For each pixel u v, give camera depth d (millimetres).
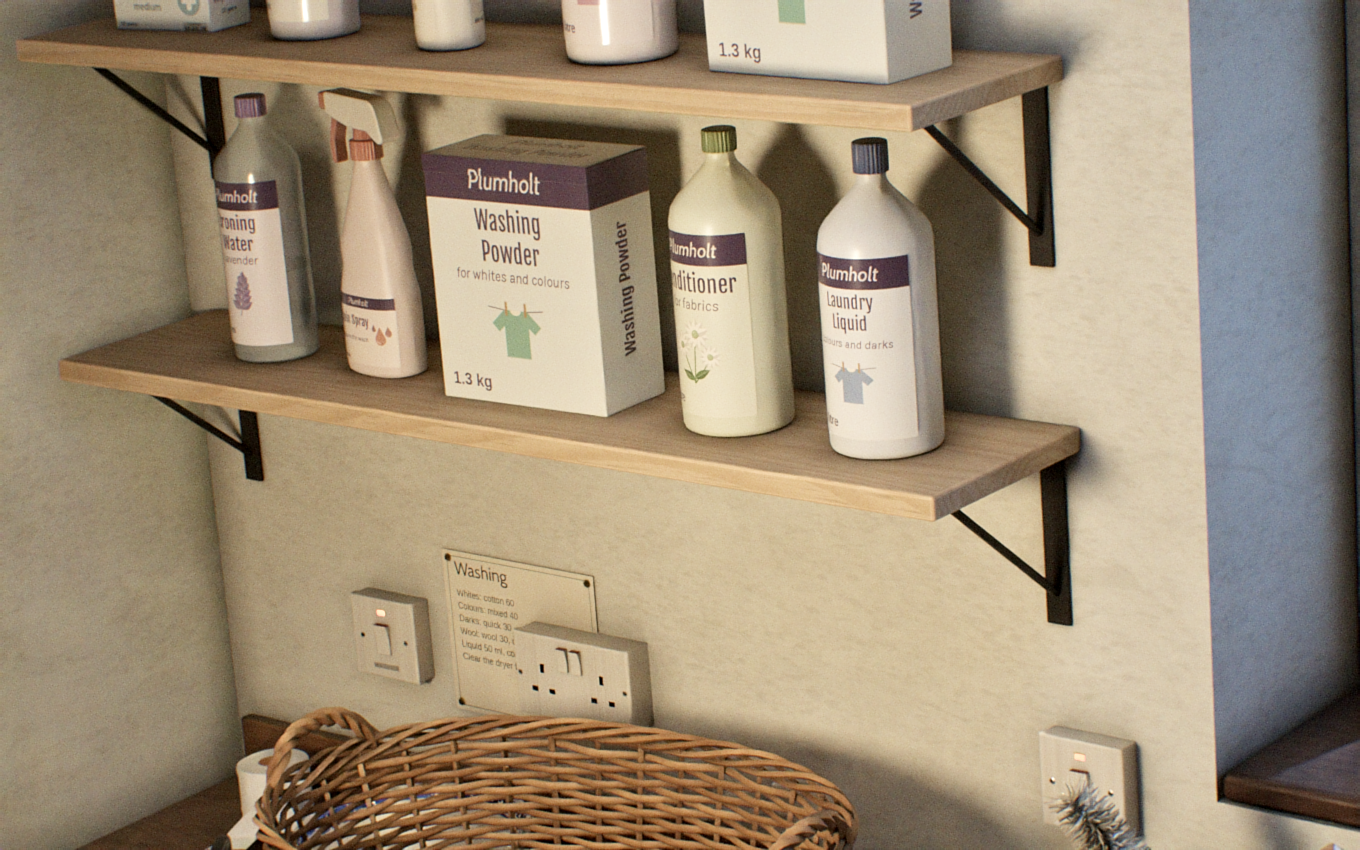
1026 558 3106
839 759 3309
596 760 3272
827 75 2906
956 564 3158
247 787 3649
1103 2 2904
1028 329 3040
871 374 2953
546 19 3299
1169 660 3037
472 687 3600
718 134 3034
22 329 3548
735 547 3323
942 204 3063
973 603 3158
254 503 3743
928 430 2979
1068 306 3007
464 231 3217
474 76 3069
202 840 3650
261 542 3752
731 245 3026
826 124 2837
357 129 3321
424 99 3427
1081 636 3090
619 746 3491
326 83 3187
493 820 3306
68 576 3634
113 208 3623
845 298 2943
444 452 3539
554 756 3284
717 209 3024
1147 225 2934
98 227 3610
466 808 3309
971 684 3184
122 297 3647
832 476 2944
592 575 3452
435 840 3545
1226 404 2978
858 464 2972
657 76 2987
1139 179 2927
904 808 3274
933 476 2923
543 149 3198
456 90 3086
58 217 3567
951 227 3063
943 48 2917
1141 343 2969
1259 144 2970
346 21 3308
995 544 2998
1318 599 3146
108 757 3707
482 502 3523
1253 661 3067
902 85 2863
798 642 3303
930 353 2968
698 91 2913
